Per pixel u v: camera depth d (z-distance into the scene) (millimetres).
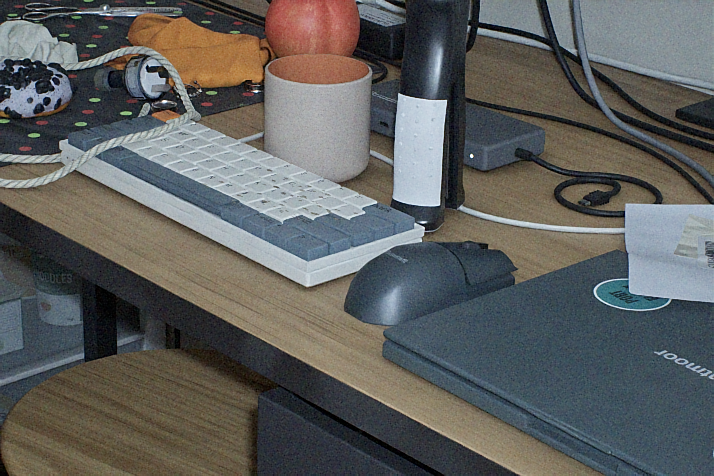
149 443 1552
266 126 1331
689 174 1373
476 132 1376
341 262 1162
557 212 1291
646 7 1614
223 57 1539
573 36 1687
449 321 1067
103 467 1511
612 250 1228
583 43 1465
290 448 1093
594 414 963
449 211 1287
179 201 1236
